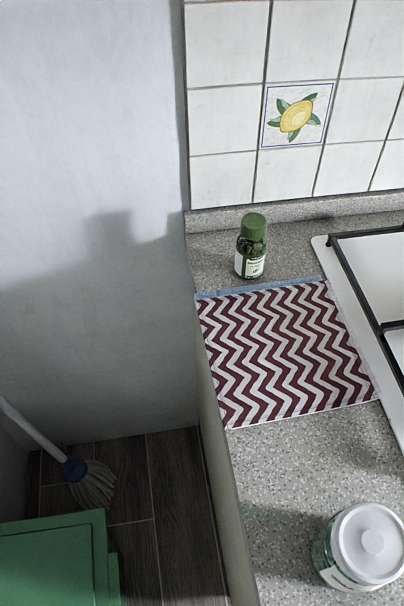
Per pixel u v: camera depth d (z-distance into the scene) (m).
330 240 0.671
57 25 0.451
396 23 0.496
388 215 0.745
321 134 0.611
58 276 0.764
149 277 0.809
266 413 0.520
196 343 0.963
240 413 0.520
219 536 1.130
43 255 0.718
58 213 0.654
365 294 0.630
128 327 0.924
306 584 0.410
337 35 0.499
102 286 0.804
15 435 1.265
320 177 0.674
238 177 0.648
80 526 0.889
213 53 0.496
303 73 0.533
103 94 0.521
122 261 0.759
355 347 0.575
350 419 0.517
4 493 1.141
